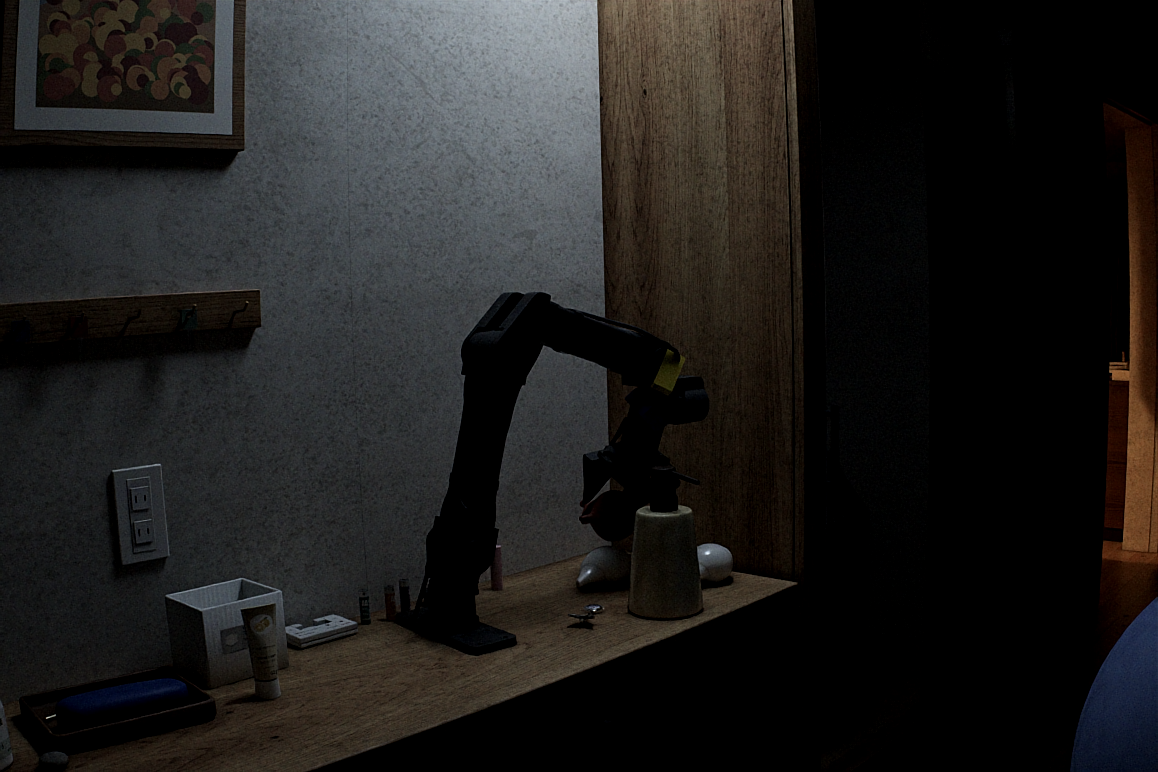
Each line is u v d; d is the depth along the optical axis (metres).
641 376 1.620
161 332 1.295
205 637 1.237
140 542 1.288
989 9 3.169
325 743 1.097
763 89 1.662
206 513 1.368
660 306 1.838
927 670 3.002
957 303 3.008
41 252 1.180
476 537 1.451
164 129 1.274
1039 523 3.495
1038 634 3.579
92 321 1.223
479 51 1.674
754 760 1.650
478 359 1.471
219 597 1.350
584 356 1.562
